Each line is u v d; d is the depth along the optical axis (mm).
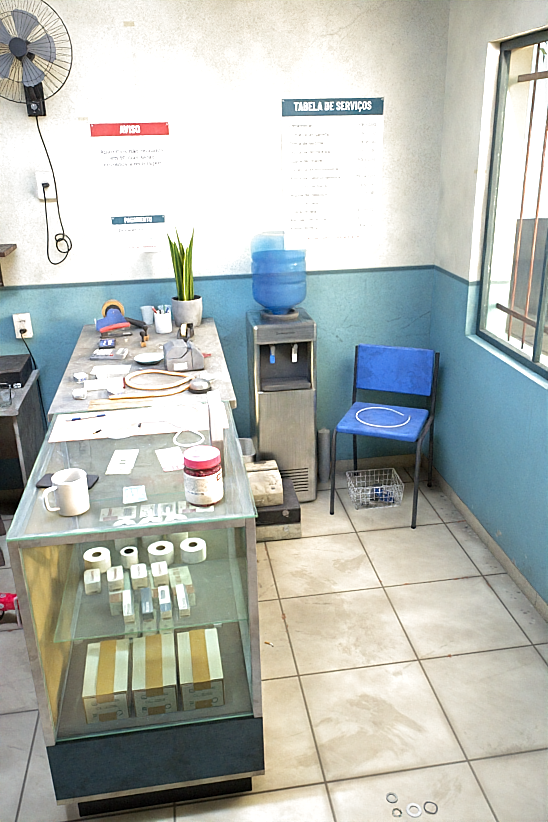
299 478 3598
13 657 2625
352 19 3165
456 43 3169
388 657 2583
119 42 3054
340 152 3362
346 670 2525
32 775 2136
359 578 3043
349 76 3249
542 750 2183
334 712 2344
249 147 3293
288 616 2814
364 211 3483
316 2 3117
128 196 3288
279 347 3439
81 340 3204
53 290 3390
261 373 3473
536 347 2787
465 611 2820
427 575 3053
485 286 3215
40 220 3266
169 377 2687
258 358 3334
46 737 1856
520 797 2032
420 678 2481
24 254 3310
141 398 2475
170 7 3036
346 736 2250
